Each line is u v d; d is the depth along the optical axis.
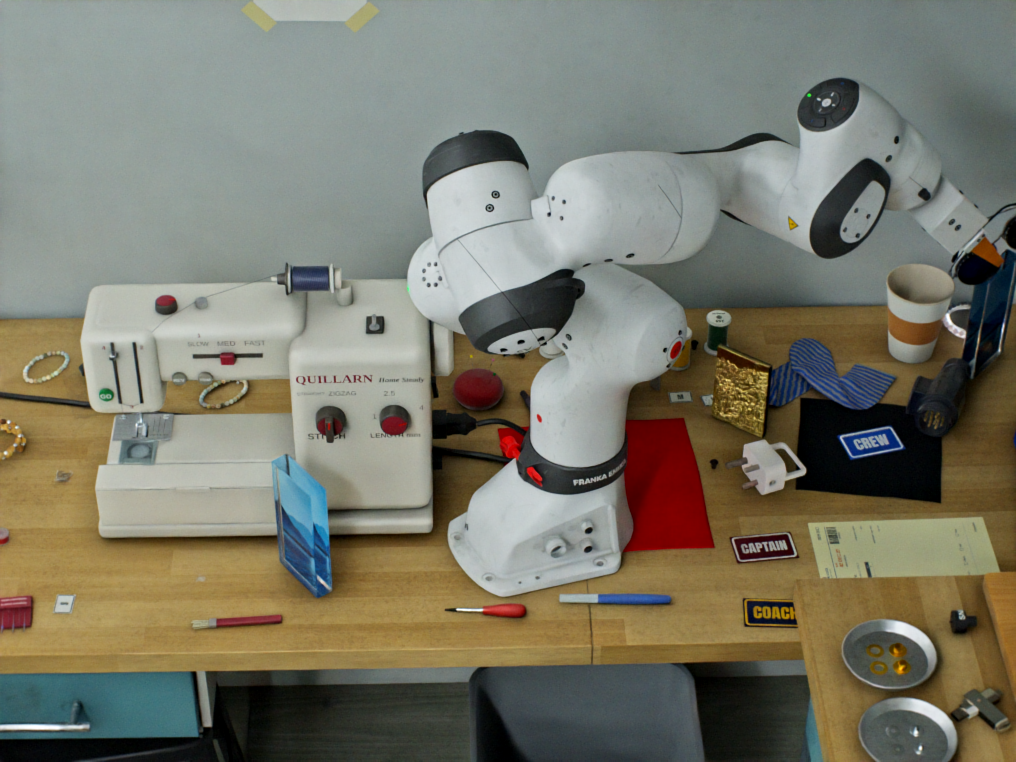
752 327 2.865
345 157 2.757
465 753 3.256
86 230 2.818
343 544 2.535
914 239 2.861
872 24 2.652
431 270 2.092
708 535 2.545
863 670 2.166
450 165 2.011
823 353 2.817
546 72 2.685
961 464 2.646
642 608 2.451
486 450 2.668
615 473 2.453
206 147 2.742
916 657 2.180
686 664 3.360
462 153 2.011
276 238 2.834
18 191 2.776
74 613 2.444
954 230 2.295
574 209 1.977
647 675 2.985
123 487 2.477
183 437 2.546
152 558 2.515
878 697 2.141
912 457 2.655
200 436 2.547
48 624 2.429
